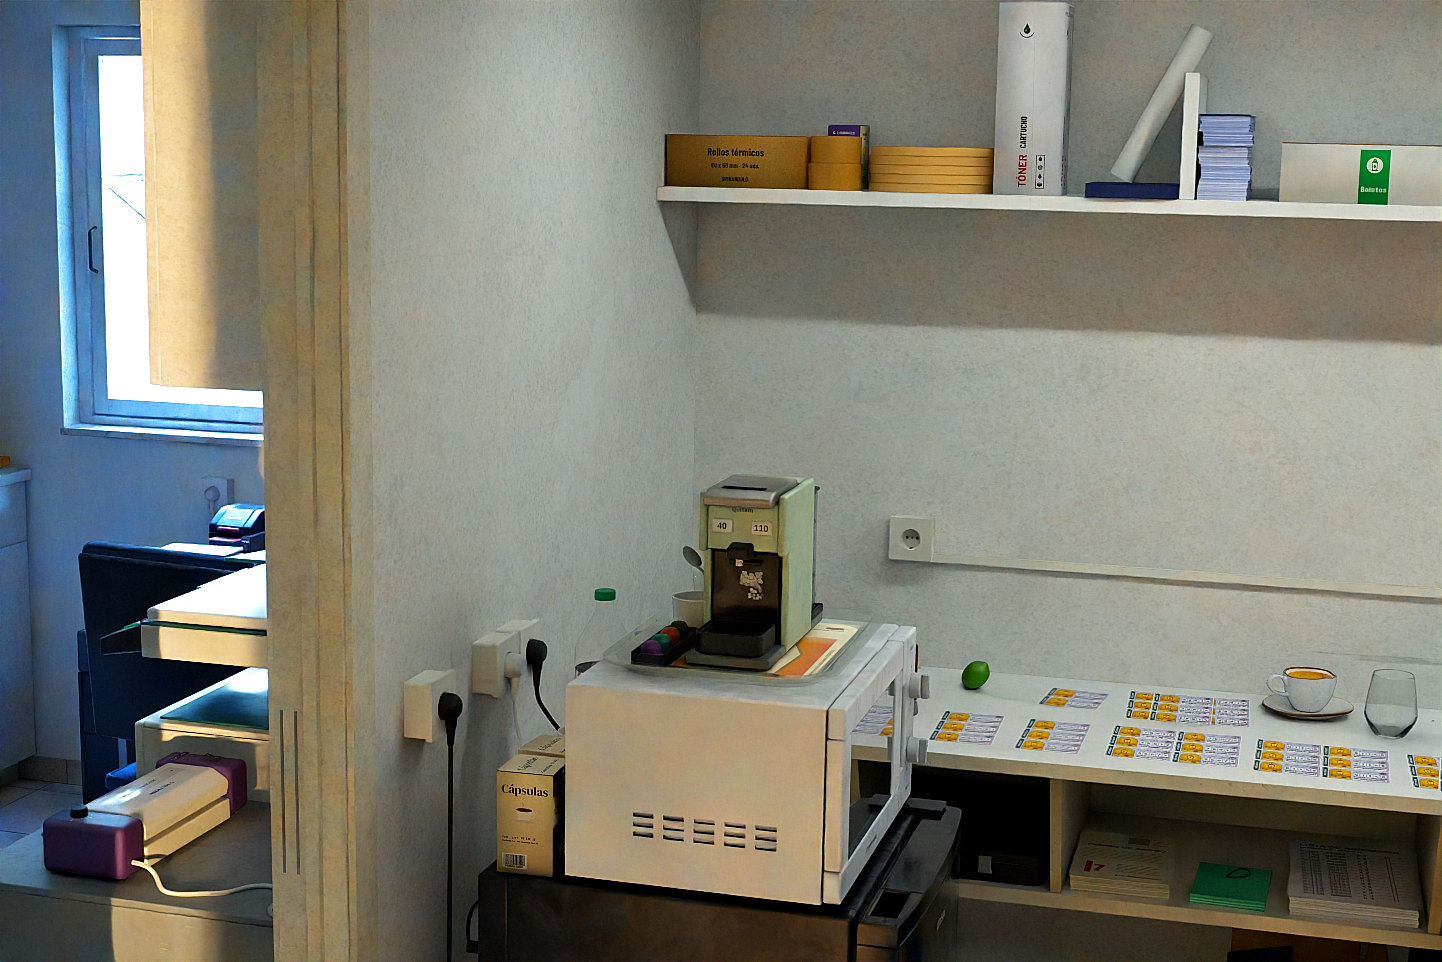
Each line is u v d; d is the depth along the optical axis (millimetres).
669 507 3938
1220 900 3462
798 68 3901
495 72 2973
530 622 3146
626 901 2664
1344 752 3474
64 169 5540
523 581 3210
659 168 3748
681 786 2629
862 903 2649
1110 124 3759
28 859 3109
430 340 2811
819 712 2563
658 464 3853
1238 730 3599
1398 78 3611
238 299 2829
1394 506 3724
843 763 2566
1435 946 3349
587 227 3394
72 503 5643
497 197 3011
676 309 3903
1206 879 3543
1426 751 3488
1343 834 3834
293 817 2666
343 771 2635
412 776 2842
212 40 2781
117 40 5486
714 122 3961
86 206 5580
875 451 3974
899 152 3618
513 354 3111
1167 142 3736
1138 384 3817
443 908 2977
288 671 2635
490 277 3004
